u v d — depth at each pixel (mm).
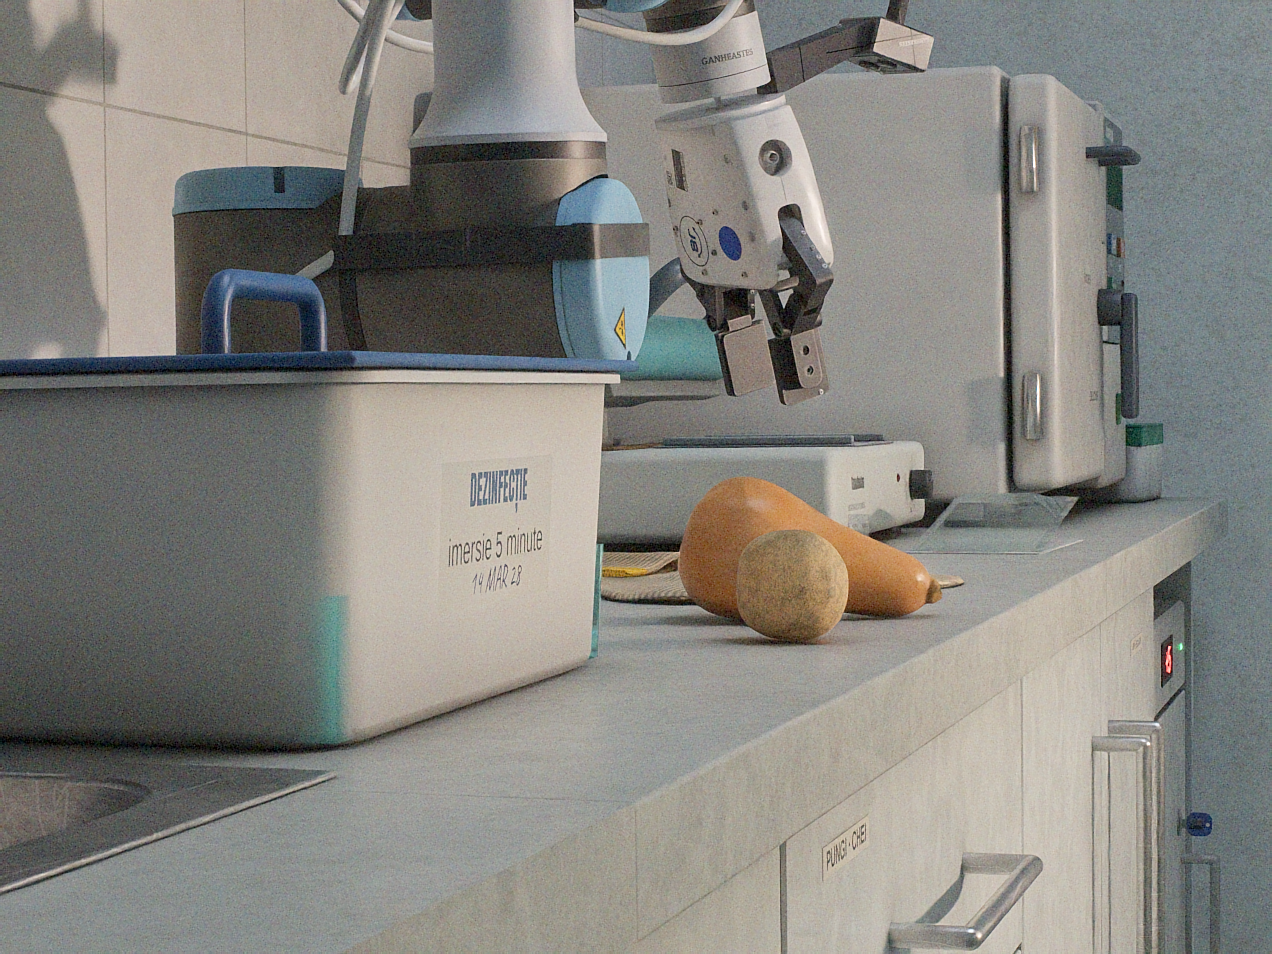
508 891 555
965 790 1156
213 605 744
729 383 1471
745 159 1375
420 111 2075
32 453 757
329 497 736
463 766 710
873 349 1940
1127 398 2103
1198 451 2549
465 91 1103
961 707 1076
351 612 745
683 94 1388
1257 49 2515
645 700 859
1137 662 1813
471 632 837
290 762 722
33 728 766
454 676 824
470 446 828
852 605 1155
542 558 902
